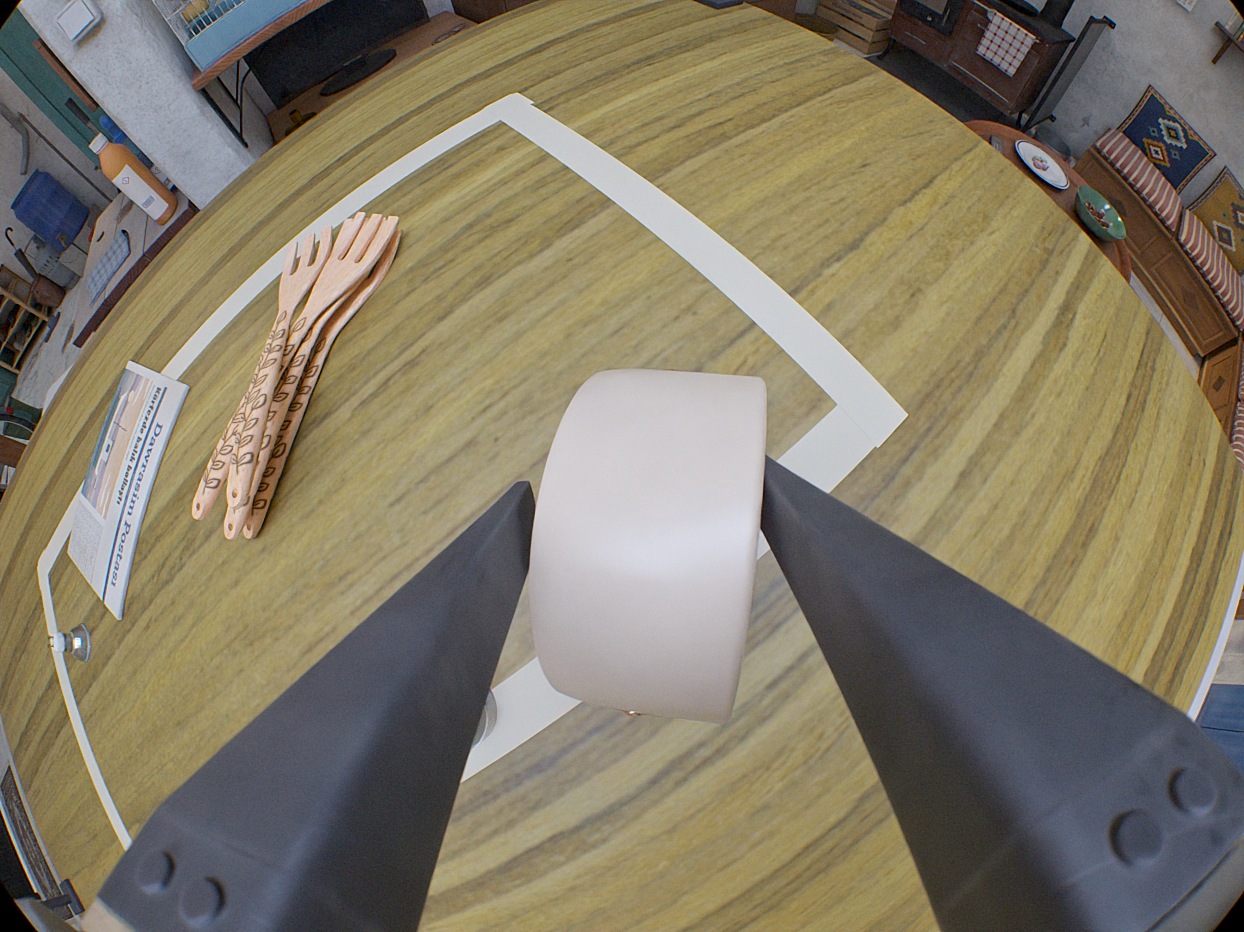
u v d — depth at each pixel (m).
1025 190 0.370
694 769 0.249
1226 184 0.735
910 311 0.328
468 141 0.414
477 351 0.337
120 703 0.263
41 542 0.322
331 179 0.421
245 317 0.372
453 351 0.338
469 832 0.241
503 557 0.083
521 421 0.319
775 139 0.390
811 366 0.318
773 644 0.269
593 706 0.264
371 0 0.761
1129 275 0.814
